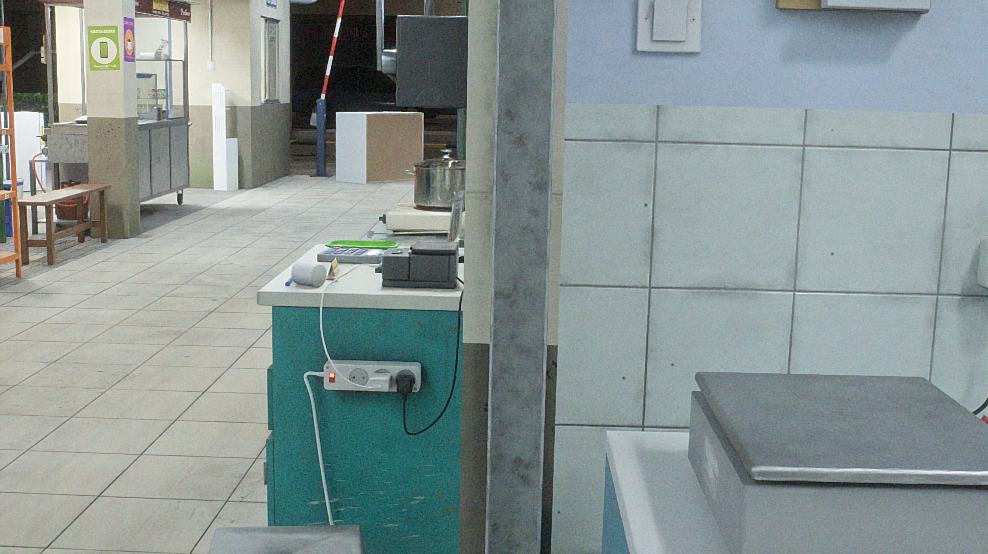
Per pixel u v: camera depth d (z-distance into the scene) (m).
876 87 1.516
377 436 2.290
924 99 1.517
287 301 2.243
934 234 1.548
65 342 5.445
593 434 1.609
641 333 1.582
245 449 3.942
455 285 2.310
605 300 1.575
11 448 3.883
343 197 12.387
